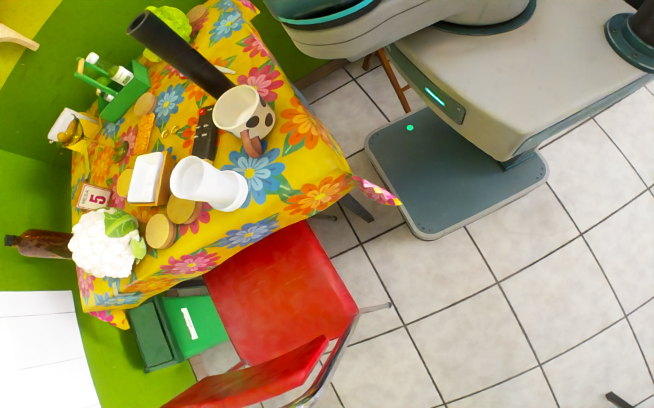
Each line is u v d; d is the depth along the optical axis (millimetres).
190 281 954
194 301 1146
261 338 690
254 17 900
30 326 666
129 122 669
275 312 692
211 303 1240
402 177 847
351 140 1218
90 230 430
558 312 747
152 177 530
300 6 190
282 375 338
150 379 956
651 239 641
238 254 776
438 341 897
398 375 917
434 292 948
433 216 785
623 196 719
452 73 229
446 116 282
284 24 216
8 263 706
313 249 697
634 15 138
